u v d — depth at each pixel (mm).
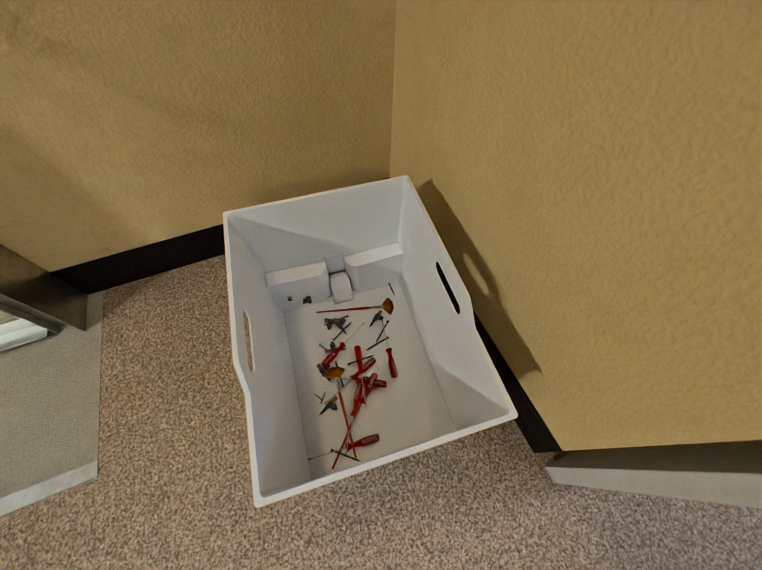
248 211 495
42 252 626
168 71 471
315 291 699
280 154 653
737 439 258
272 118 587
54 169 518
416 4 464
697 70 205
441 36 435
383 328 710
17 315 625
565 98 297
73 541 520
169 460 580
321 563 509
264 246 572
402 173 736
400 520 538
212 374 661
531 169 366
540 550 520
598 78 264
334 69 559
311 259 645
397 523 536
